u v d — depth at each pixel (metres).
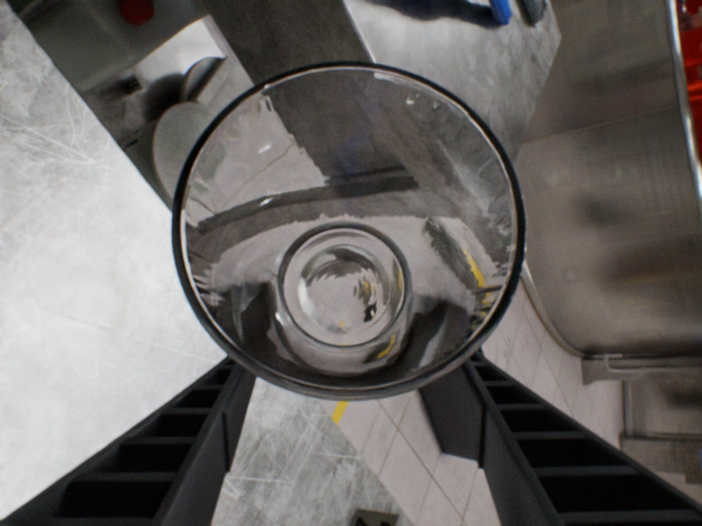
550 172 2.897
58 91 0.323
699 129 4.658
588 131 2.765
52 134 0.317
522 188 2.993
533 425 0.122
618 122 2.685
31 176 0.306
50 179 0.313
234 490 0.384
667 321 3.061
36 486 0.289
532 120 2.918
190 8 0.985
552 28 1.096
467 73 0.761
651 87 2.597
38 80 0.315
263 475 0.405
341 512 0.464
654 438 4.307
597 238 2.888
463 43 0.763
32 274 0.300
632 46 2.655
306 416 0.446
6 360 0.285
